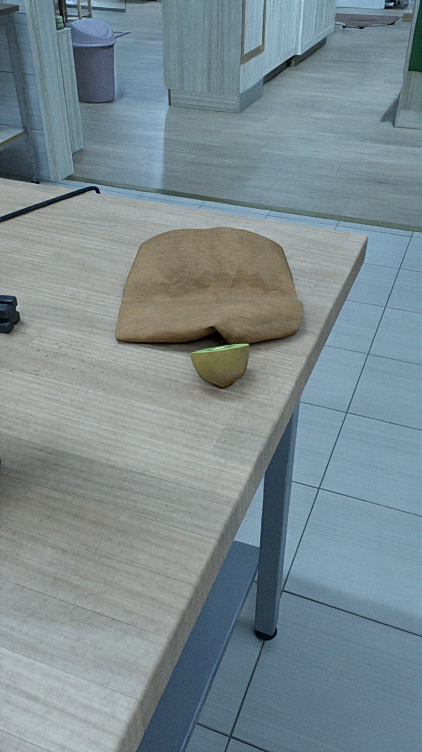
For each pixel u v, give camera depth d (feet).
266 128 14.175
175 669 3.565
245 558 4.150
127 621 1.420
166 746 3.252
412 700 4.205
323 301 2.526
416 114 13.953
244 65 14.783
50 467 1.796
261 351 2.251
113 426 1.933
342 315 7.976
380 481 5.736
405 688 4.267
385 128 14.161
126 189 11.300
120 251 2.870
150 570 1.525
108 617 1.428
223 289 2.541
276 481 3.669
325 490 5.656
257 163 12.385
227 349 1.978
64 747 1.216
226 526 1.643
